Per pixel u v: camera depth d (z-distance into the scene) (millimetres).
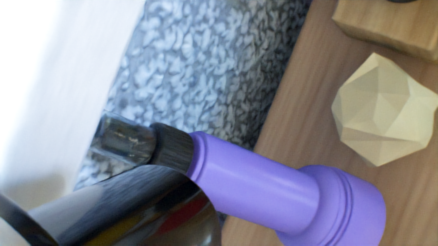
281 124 342
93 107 141
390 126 278
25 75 123
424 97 288
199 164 246
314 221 275
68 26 125
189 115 310
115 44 140
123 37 141
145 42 254
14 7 126
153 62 264
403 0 281
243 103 360
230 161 253
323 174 283
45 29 123
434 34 281
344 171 294
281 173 269
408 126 280
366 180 320
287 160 338
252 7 324
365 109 284
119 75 247
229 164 252
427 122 288
